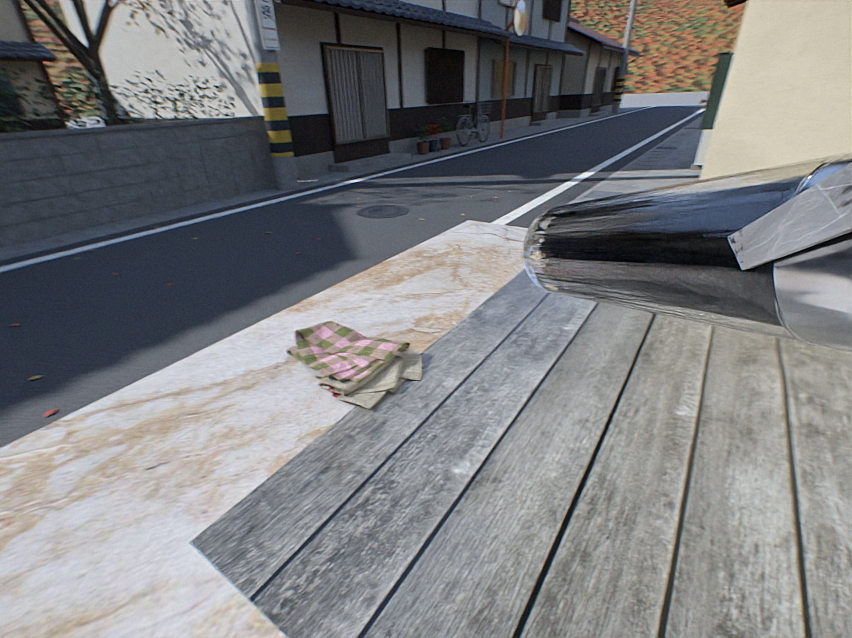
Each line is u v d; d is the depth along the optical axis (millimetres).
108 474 452
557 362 603
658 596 322
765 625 303
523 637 301
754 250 96
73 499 424
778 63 866
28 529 396
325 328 676
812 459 433
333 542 371
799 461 432
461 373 587
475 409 520
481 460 448
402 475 434
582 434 476
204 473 448
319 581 341
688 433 472
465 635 304
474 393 547
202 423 518
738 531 367
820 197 80
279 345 676
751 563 342
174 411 540
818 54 830
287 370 613
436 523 384
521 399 534
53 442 498
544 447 461
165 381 600
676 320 698
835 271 85
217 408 543
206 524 394
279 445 481
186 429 510
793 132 895
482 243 1096
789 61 856
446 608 320
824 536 360
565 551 356
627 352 619
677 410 505
